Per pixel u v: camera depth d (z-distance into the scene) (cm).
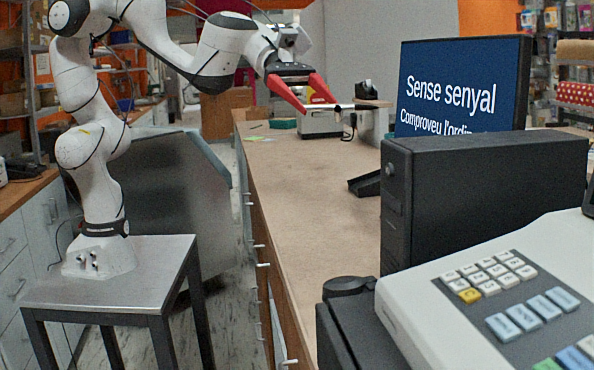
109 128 112.0
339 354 43.9
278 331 138.4
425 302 44.0
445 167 55.7
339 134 225.3
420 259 57.9
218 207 266.8
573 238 46.2
